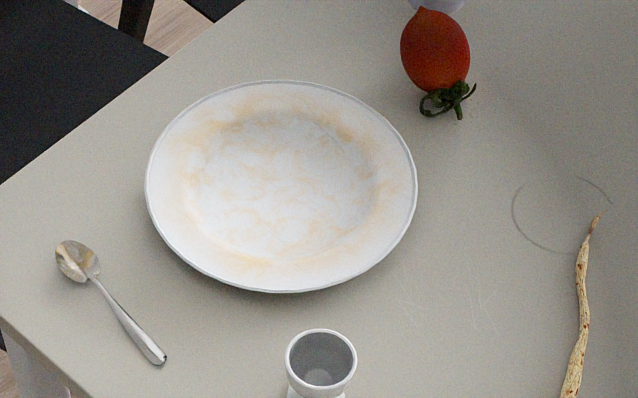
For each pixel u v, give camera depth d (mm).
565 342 925
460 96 1016
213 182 1006
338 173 1006
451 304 946
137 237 989
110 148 1036
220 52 1086
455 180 1005
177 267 973
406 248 973
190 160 1006
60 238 991
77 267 973
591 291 947
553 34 1081
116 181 1018
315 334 874
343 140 1015
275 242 974
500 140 1024
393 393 909
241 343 935
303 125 1027
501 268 961
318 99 1030
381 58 1075
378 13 1102
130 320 944
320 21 1100
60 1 1549
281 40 1090
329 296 954
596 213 984
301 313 947
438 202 995
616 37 1077
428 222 985
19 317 955
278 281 940
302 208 989
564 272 957
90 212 1003
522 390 906
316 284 936
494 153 1018
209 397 913
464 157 1017
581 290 938
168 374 924
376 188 985
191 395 915
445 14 1010
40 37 1533
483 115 1038
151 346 933
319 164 1011
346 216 984
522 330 932
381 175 989
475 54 1073
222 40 1093
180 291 961
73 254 978
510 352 923
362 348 929
